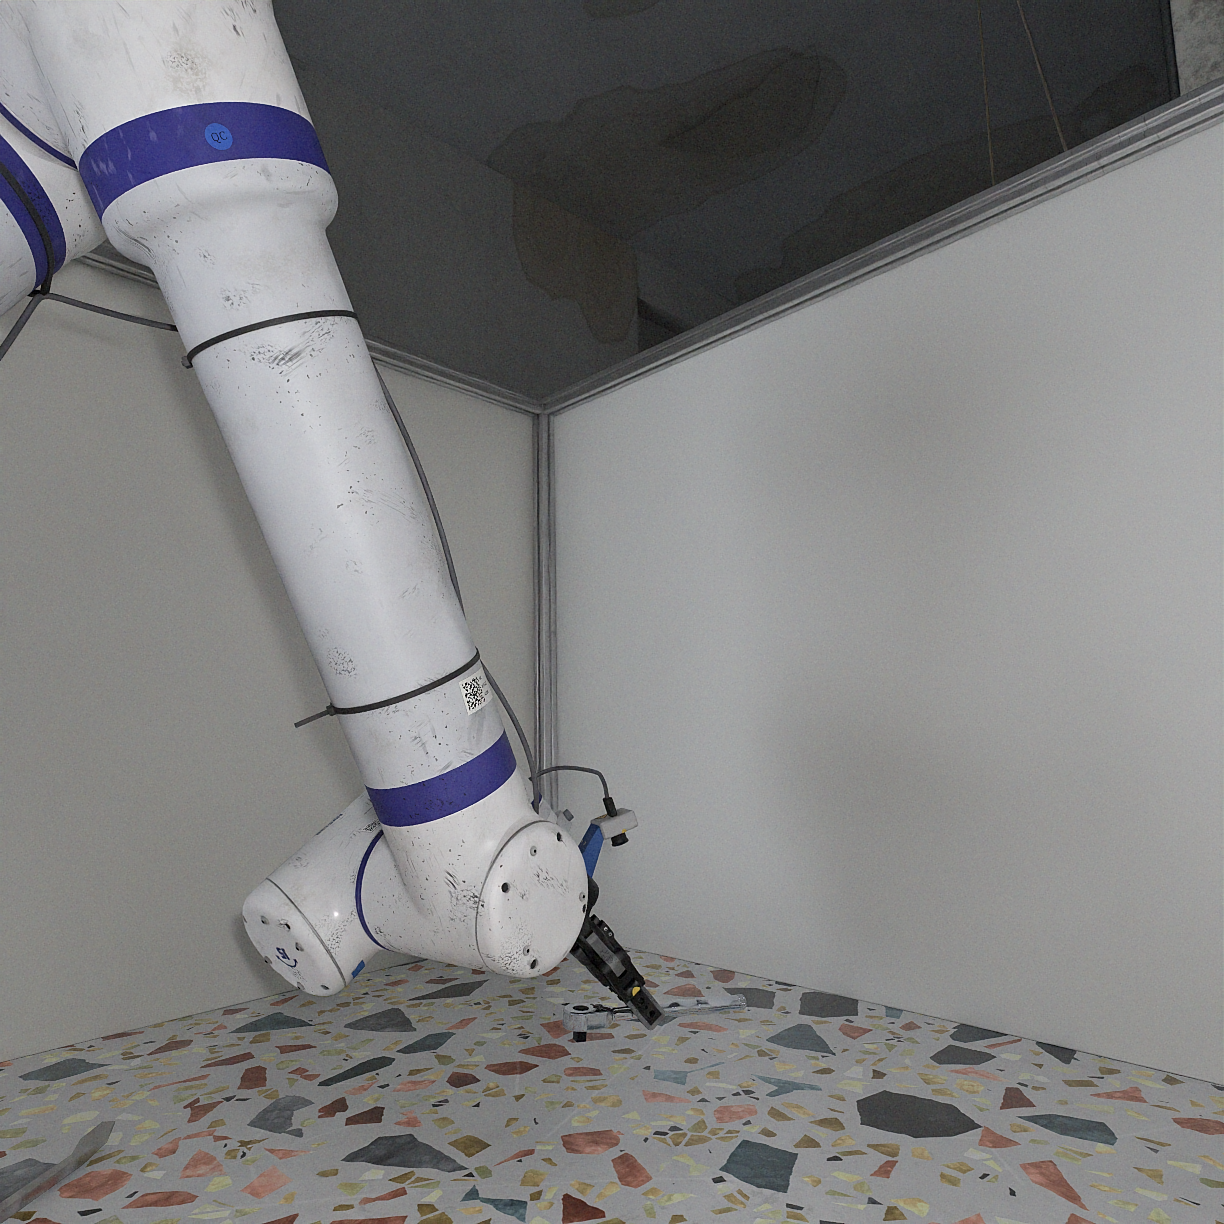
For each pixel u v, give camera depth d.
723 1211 0.579
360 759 0.524
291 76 0.468
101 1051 0.919
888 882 1.016
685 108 3.652
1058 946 0.881
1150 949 0.825
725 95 3.586
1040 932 0.894
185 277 0.452
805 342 1.179
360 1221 0.578
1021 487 0.952
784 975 1.104
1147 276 0.885
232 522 1.139
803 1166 0.637
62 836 0.960
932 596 1.012
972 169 4.094
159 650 1.054
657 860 1.277
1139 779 0.844
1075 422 0.919
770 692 1.162
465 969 1.200
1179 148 0.878
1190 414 0.845
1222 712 0.803
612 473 1.434
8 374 0.980
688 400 1.326
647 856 1.292
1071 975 0.870
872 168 4.063
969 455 0.997
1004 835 0.928
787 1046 0.879
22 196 0.482
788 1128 0.697
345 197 3.430
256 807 1.114
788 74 3.466
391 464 0.499
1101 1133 0.686
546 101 3.597
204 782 1.072
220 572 1.119
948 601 0.997
